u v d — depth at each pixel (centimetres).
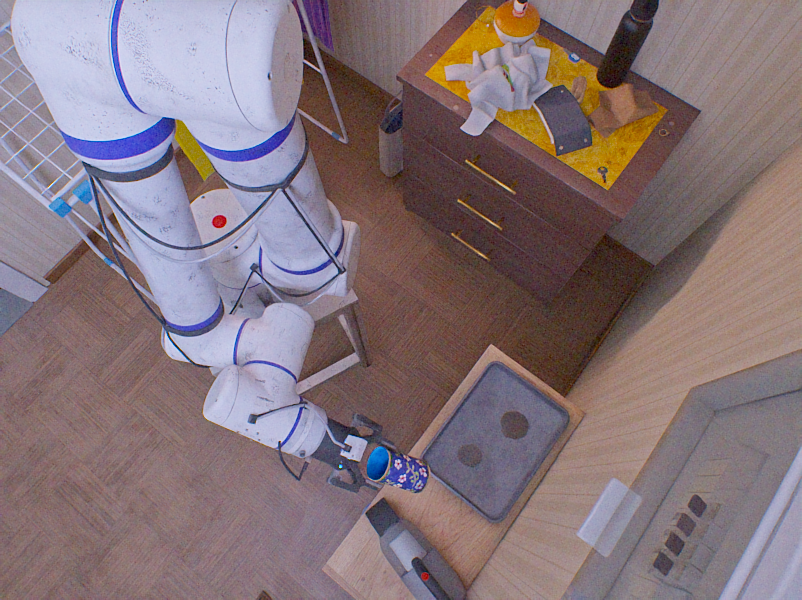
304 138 74.1
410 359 206.5
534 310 212.2
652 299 168.8
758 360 71.0
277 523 188.8
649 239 201.5
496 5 156.7
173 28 52.0
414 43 200.2
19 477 193.7
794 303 72.5
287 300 135.2
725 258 121.3
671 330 122.3
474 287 215.2
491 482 139.0
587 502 95.3
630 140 142.4
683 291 137.4
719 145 150.6
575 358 206.3
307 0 172.6
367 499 191.1
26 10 53.2
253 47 51.7
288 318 102.6
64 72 55.1
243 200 79.1
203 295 90.2
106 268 218.3
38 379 204.6
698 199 170.9
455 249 220.3
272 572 184.1
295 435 95.1
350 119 239.6
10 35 149.3
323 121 239.3
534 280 195.8
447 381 203.8
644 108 142.9
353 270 119.2
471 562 133.7
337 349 207.8
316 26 180.9
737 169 152.9
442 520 136.7
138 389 203.3
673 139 142.7
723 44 128.2
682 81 142.6
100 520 189.3
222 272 114.9
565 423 141.5
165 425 199.2
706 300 112.6
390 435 197.9
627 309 201.1
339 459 102.5
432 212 206.1
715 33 127.4
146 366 206.0
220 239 71.7
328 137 236.8
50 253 207.4
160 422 199.6
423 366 205.6
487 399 145.5
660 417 90.6
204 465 194.9
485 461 140.6
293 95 61.5
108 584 183.0
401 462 106.5
